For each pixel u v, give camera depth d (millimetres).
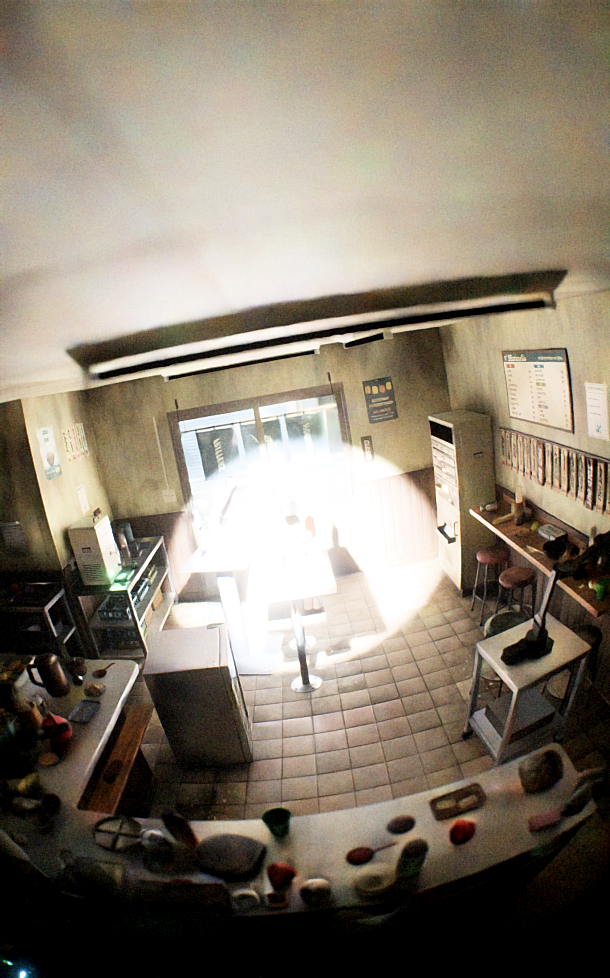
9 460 3441
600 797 889
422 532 4580
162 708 2188
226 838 883
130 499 4810
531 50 117
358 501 4612
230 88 169
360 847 773
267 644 3681
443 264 718
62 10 94
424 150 252
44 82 134
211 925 630
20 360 1032
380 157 264
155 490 4776
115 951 661
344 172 289
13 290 430
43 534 3474
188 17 114
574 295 1849
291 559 3045
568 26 87
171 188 279
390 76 162
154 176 255
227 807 1856
